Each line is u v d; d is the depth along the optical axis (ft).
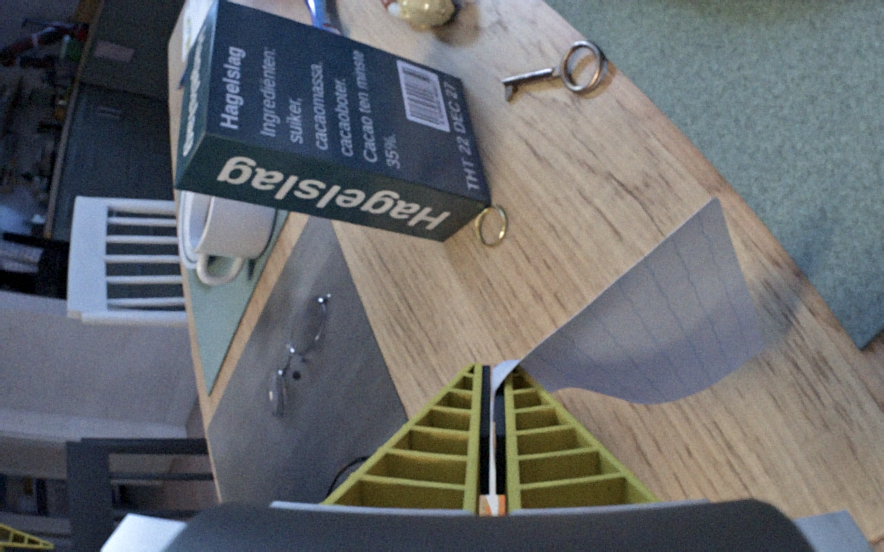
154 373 9.642
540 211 0.962
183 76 3.286
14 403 8.861
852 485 0.523
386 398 1.223
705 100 0.728
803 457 0.578
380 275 1.303
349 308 1.381
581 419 0.845
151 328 8.934
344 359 1.371
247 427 1.789
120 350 9.000
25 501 13.148
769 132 0.650
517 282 0.983
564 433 0.364
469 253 1.085
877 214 0.533
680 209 0.759
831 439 0.555
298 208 0.968
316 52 0.962
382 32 1.452
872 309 0.530
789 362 0.613
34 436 8.891
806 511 0.561
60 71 14.677
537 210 0.967
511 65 1.056
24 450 9.768
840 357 0.562
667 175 0.780
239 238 1.729
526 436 0.361
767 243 0.654
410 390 1.169
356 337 1.341
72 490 2.785
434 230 1.100
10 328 7.778
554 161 0.950
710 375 0.582
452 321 1.098
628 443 0.776
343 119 0.931
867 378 0.532
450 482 0.339
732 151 0.692
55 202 10.425
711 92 0.721
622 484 0.305
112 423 9.997
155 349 9.272
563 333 0.436
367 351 1.299
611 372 0.511
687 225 0.413
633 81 0.826
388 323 1.256
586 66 0.914
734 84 0.693
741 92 0.684
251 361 1.813
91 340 8.623
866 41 0.541
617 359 0.496
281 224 1.740
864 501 0.506
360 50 1.030
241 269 1.835
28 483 13.553
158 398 10.110
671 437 0.725
